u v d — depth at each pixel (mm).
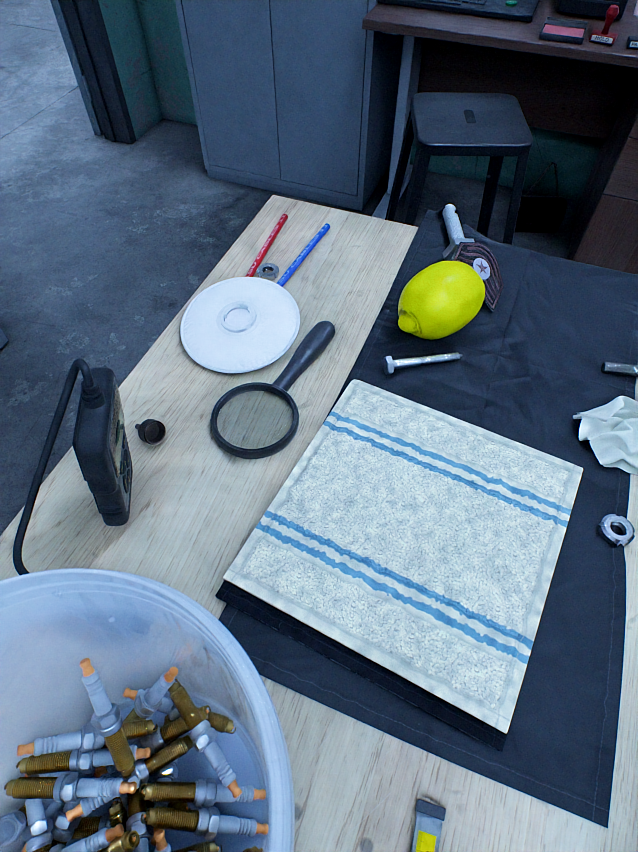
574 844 337
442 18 1503
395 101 2194
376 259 676
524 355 578
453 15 1515
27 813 315
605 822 343
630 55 1350
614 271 658
